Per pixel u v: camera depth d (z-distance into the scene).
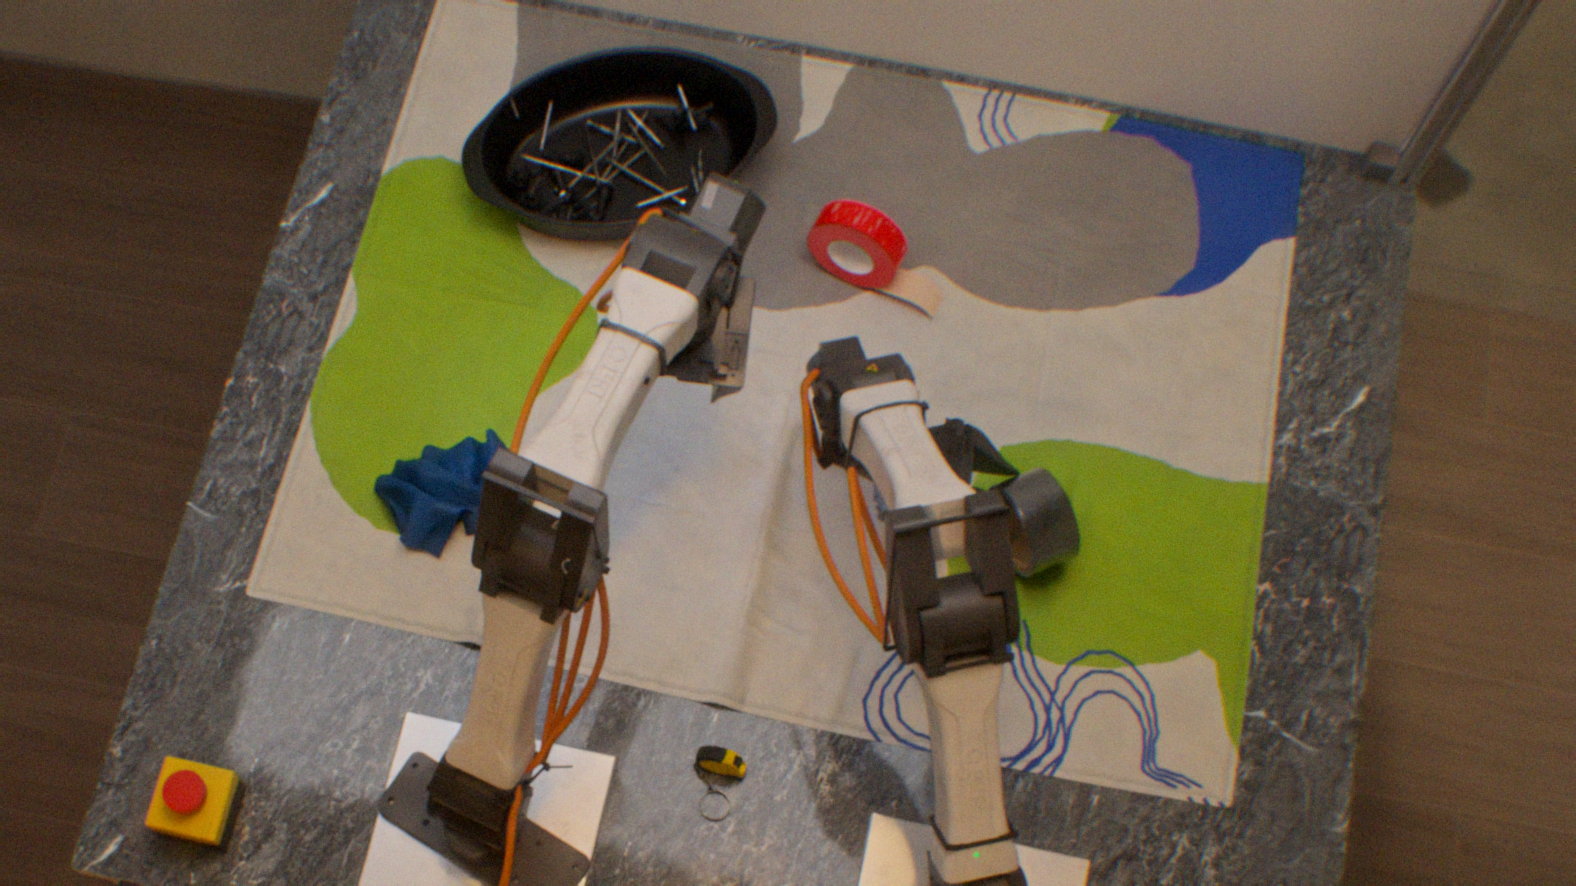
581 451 1.343
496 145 1.882
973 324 1.854
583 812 1.702
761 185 1.908
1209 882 1.678
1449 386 2.661
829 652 1.753
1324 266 1.866
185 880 1.703
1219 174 1.900
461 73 1.960
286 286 1.888
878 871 1.678
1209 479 1.797
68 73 2.817
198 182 2.817
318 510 1.810
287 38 2.638
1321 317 1.848
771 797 1.713
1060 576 1.770
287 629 1.775
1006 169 1.907
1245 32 1.777
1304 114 1.869
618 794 1.718
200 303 2.753
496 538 1.379
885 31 1.907
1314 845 1.686
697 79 1.899
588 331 1.862
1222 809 1.698
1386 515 2.603
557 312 1.869
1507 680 2.525
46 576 2.626
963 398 1.826
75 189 2.820
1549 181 2.762
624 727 1.737
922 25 1.884
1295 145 1.910
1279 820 1.694
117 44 2.737
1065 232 1.883
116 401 2.707
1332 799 1.698
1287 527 1.781
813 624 1.762
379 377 1.852
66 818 2.518
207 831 1.661
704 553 1.786
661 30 1.971
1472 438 2.636
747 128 1.880
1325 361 1.833
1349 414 1.815
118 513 2.653
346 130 1.943
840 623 1.762
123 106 2.863
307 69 2.702
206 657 1.768
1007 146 1.916
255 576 1.791
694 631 1.763
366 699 1.752
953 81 1.943
